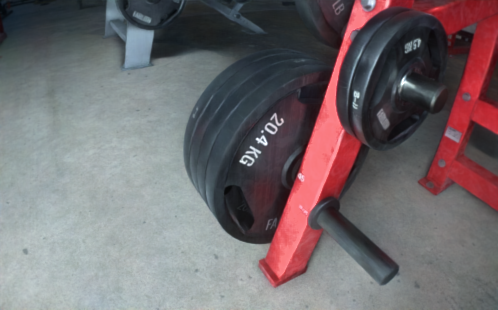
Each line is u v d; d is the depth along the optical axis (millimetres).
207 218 927
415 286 719
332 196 650
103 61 2227
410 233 878
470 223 902
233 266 784
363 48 424
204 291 718
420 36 435
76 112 1500
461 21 598
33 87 1810
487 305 645
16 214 883
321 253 823
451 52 2888
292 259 702
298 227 671
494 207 864
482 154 1268
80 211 921
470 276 728
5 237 799
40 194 973
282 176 682
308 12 506
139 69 2051
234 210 727
